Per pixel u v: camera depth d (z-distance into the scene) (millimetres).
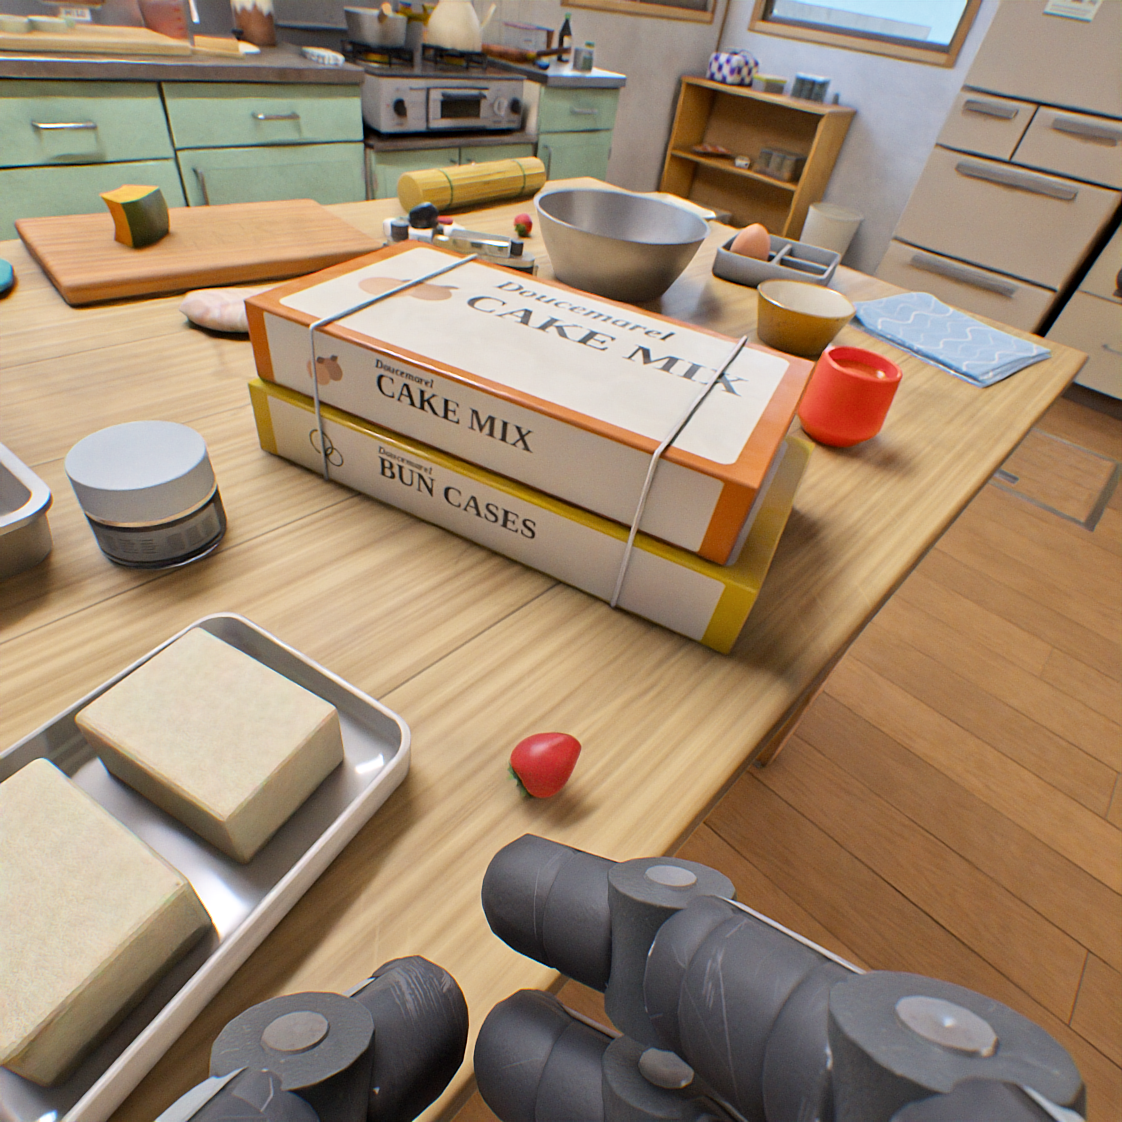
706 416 317
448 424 335
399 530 370
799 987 60
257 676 241
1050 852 1222
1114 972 1075
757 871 1124
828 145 3355
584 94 2493
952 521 486
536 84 2356
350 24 2003
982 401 606
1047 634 1679
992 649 1612
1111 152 2278
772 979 62
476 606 334
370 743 265
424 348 334
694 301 708
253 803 210
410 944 217
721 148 3747
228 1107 68
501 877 91
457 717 284
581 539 329
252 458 403
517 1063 87
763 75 3422
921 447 523
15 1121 171
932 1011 54
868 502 453
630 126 3531
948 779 1313
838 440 492
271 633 305
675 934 72
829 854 1164
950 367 649
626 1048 84
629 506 312
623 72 3290
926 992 58
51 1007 162
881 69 3215
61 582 312
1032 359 694
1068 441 2537
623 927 78
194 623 275
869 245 3579
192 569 329
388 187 2125
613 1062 82
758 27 3492
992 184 2535
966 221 2639
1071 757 1393
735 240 758
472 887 233
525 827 252
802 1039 56
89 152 1537
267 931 207
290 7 2115
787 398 343
